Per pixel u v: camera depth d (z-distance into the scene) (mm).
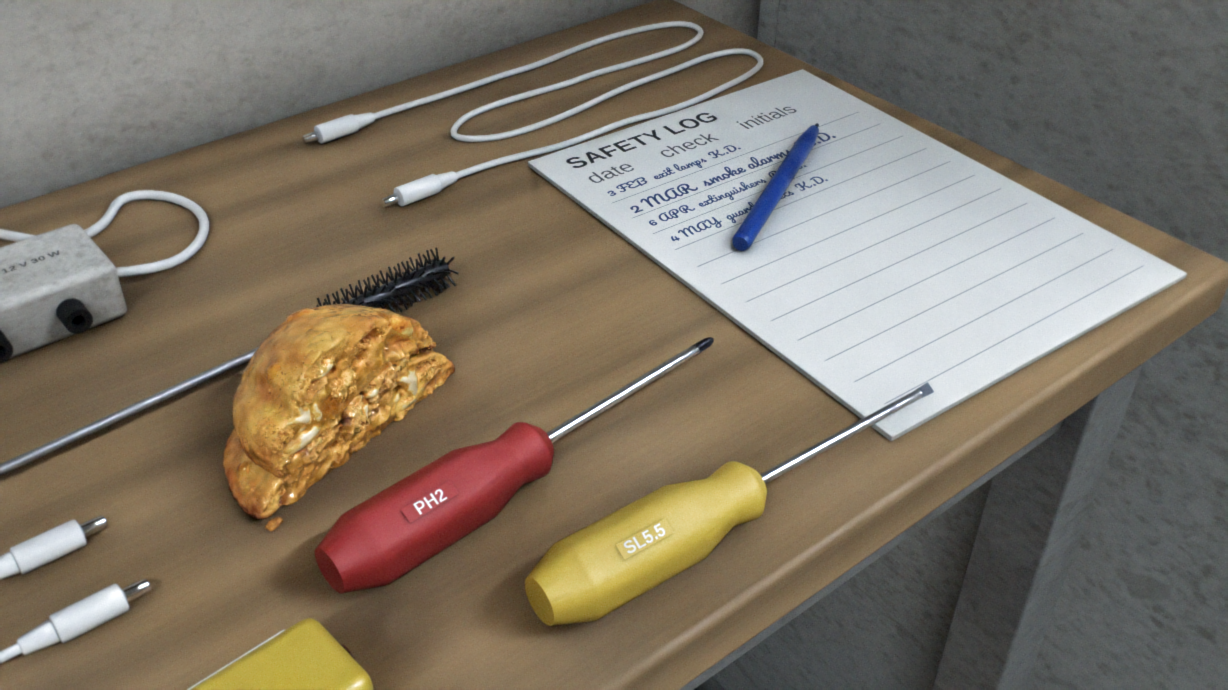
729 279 601
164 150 701
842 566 488
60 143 660
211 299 586
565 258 618
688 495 447
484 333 568
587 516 478
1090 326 575
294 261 612
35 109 642
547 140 714
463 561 459
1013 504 722
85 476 491
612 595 426
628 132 717
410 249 622
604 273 608
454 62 802
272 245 623
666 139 711
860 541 487
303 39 723
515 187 672
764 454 507
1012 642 771
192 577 450
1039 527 713
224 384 537
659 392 537
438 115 736
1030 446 655
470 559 459
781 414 527
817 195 664
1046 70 777
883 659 1162
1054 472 688
